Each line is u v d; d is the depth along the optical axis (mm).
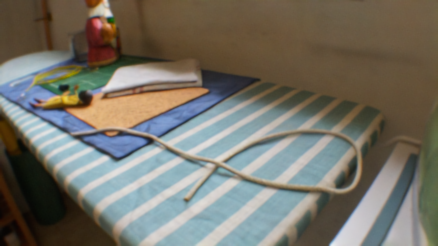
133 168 337
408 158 334
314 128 389
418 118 434
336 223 625
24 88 645
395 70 435
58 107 504
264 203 274
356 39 460
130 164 345
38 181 1398
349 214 593
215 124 418
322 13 482
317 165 318
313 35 510
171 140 388
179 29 727
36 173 1382
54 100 513
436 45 375
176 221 261
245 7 580
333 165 316
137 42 865
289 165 322
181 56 759
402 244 230
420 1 368
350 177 563
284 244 244
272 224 250
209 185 303
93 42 684
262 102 472
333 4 463
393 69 436
